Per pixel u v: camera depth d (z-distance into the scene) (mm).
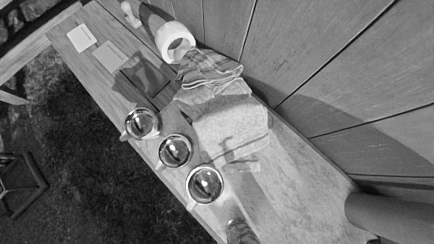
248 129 349
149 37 480
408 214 211
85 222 1067
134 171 1174
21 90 1378
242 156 350
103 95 421
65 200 1107
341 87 224
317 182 358
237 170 346
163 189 1142
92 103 1338
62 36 485
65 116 1300
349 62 191
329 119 289
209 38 395
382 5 128
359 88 204
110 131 1256
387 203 257
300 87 289
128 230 1058
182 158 326
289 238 324
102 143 1235
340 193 350
